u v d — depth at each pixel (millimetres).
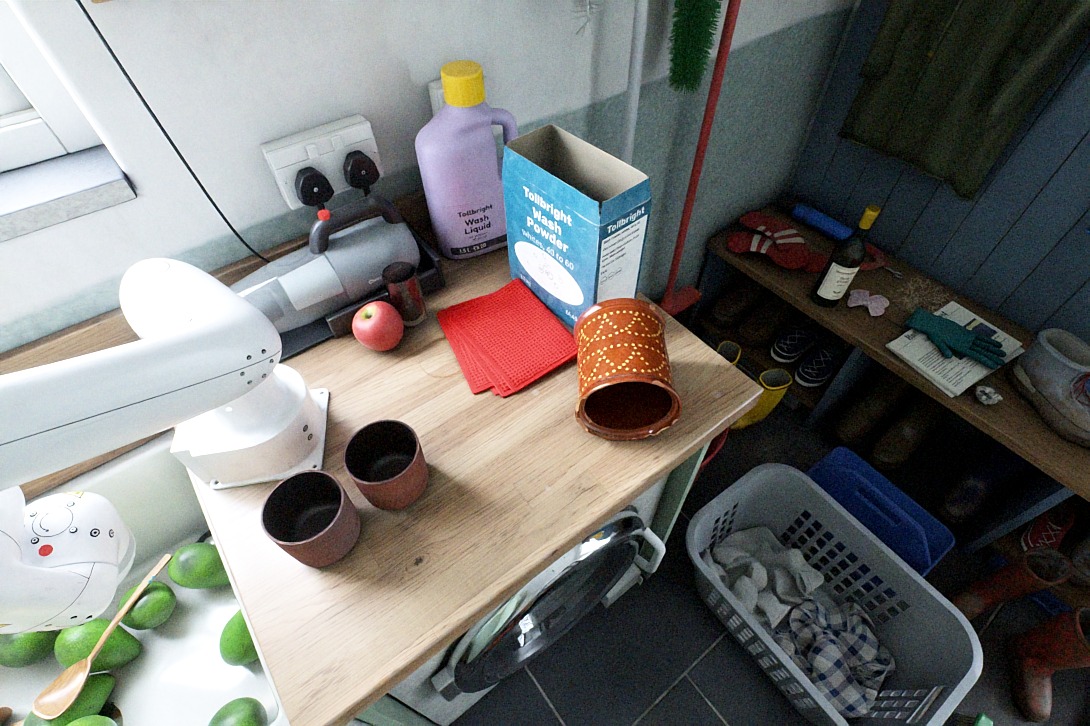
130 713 720
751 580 1385
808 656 1281
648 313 679
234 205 758
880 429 1756
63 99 644
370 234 782
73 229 659
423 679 871
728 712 1266
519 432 697
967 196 1350
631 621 1392
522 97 943
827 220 1646
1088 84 1115
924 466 1670
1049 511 1444
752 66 1292
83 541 503
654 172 1314
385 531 613
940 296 1501
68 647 692
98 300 726
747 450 1713
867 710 1223
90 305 724
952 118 1241
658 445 685
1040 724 1251
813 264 1564
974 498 1526
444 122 759
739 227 1704
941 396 1296
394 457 661
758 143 1531
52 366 348
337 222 742
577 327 710
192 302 448
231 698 730
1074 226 1244
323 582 578
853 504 1484
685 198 1474
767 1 1181
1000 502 1574
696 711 1267
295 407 631
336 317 775
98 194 641
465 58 834
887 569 1247
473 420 709
